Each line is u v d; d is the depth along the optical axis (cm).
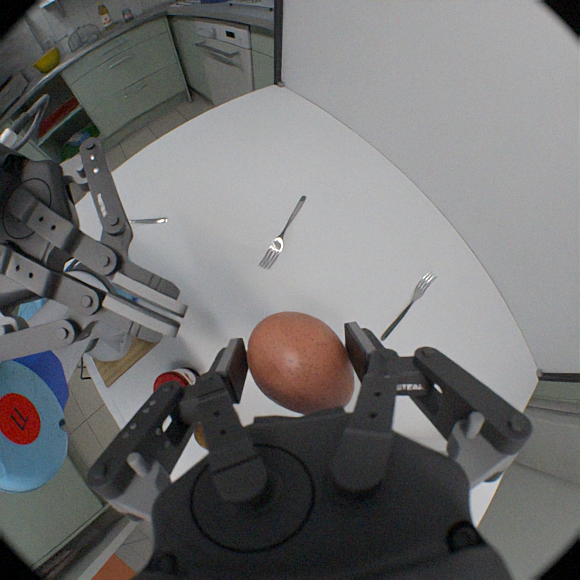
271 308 41.5
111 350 32.7
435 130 35.0
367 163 50.9
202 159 49.1
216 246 43.8
